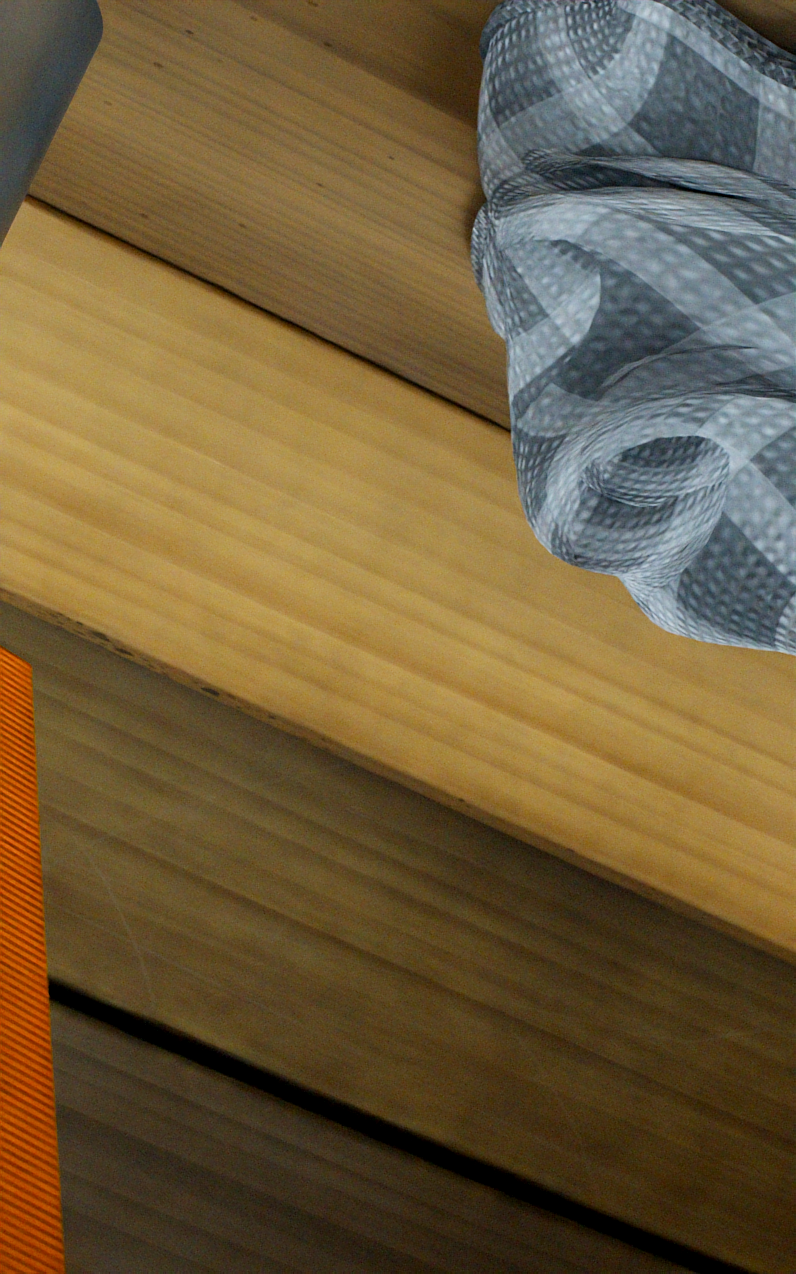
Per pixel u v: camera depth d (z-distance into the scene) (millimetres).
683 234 255
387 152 309
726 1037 396
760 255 254
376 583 373
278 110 310
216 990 376
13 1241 74
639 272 259
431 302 348
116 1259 368
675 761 382
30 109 183
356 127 306
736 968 398
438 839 388
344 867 383
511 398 262
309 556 371
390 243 335
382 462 375
